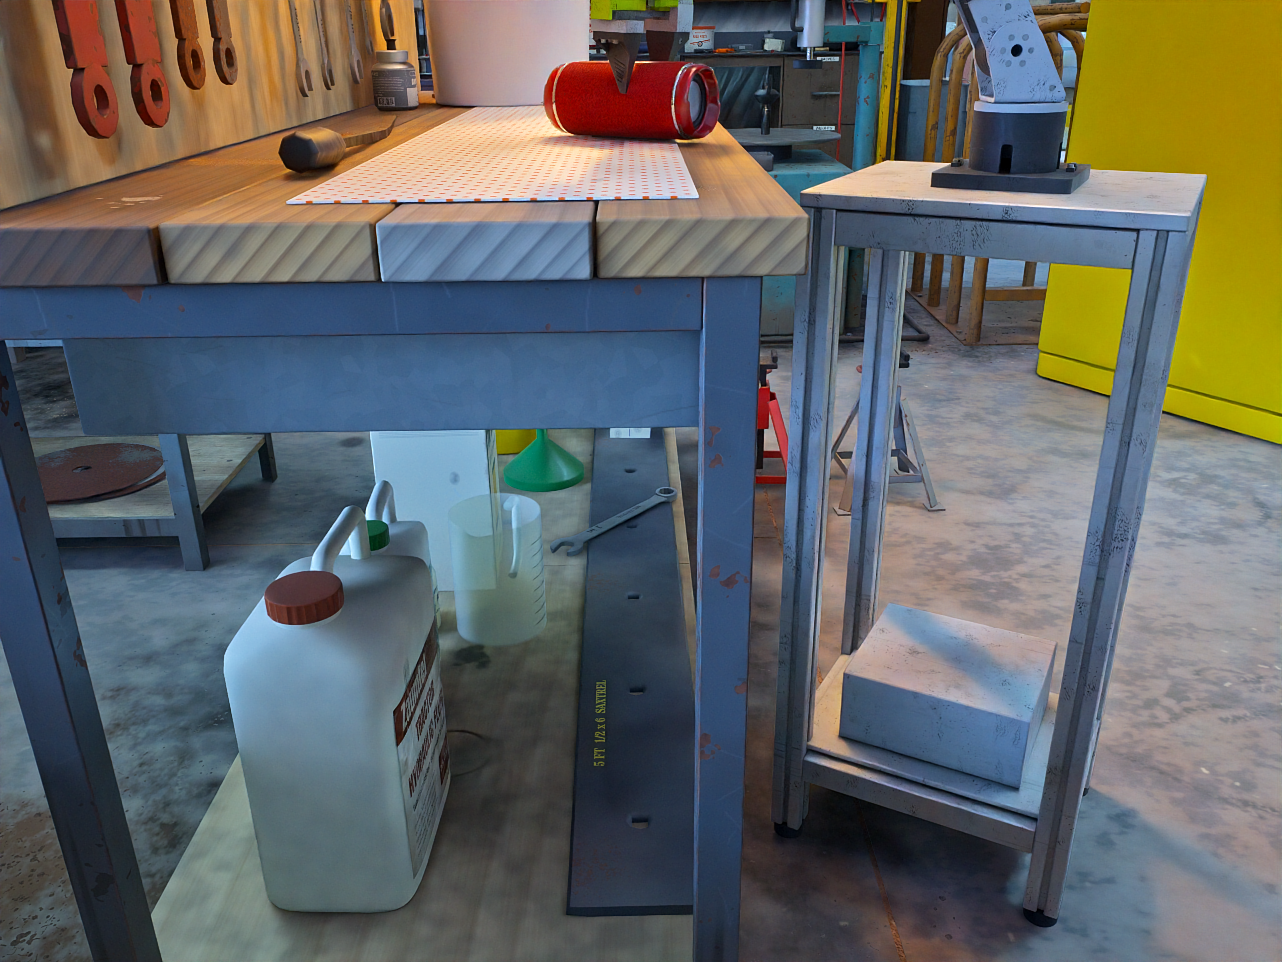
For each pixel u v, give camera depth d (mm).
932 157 4177
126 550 2278
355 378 803
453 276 702
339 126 1417
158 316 728
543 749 1307
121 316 728
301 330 732
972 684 1336
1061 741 1193
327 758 985
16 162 758
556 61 1700
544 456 2056
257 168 980
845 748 1382
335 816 1011
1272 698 1728
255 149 1144
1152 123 2838
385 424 818
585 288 722
